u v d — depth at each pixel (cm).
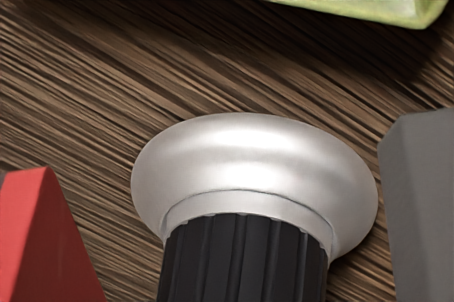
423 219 7.3
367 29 23.2
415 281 7.0
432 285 6.8
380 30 23.2
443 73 24.1
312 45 23.8
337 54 24.0
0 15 24.1
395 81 24.5
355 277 31.5
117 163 28.2
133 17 23.7
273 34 23.7
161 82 25.4
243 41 24.0
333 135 26.3
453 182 7.6
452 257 7.0
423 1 19.7
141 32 24.1
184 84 25.4
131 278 33.0
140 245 31.4
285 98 25.4
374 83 24.6
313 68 24.4
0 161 28.7
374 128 25.9
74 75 25.5
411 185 7.7
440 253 7.0
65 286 8.7
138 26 23.9
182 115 26.3
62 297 8.6
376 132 26.0
